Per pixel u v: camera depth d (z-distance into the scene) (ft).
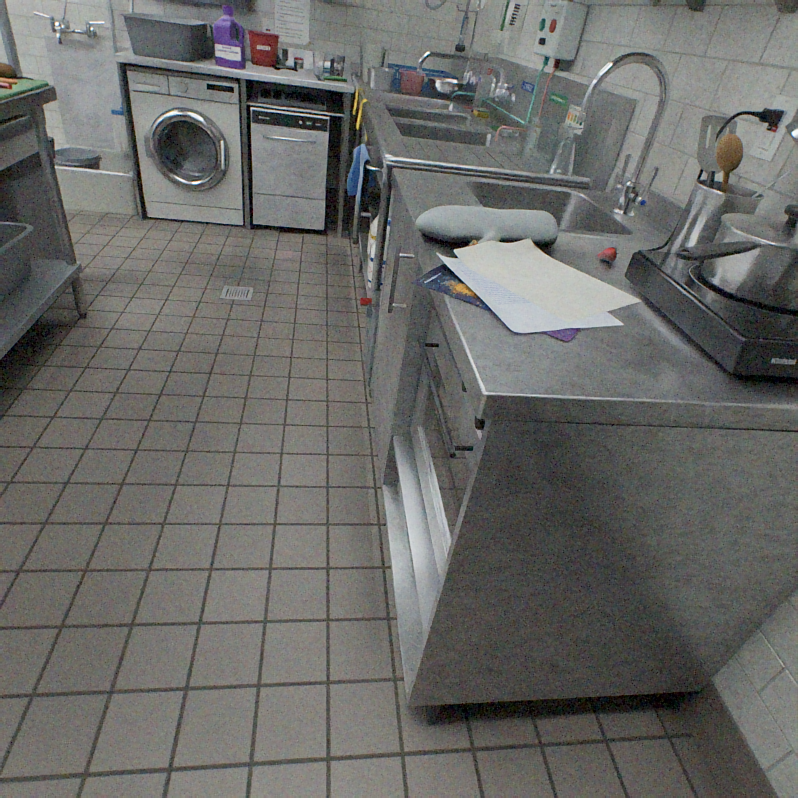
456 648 3.252
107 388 6.510
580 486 2.502
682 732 4.057
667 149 4.653
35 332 7.287
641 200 4.454
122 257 9.566
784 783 3.288
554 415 2.224
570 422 2.265
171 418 6.215
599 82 4.078
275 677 4.000
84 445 5.685
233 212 11.332
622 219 4.574
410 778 3.580
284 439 6.174
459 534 2.615
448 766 3.668
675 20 4.621
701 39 4.292
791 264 2.559
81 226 10.464
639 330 2.794
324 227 12.235
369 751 3.680
